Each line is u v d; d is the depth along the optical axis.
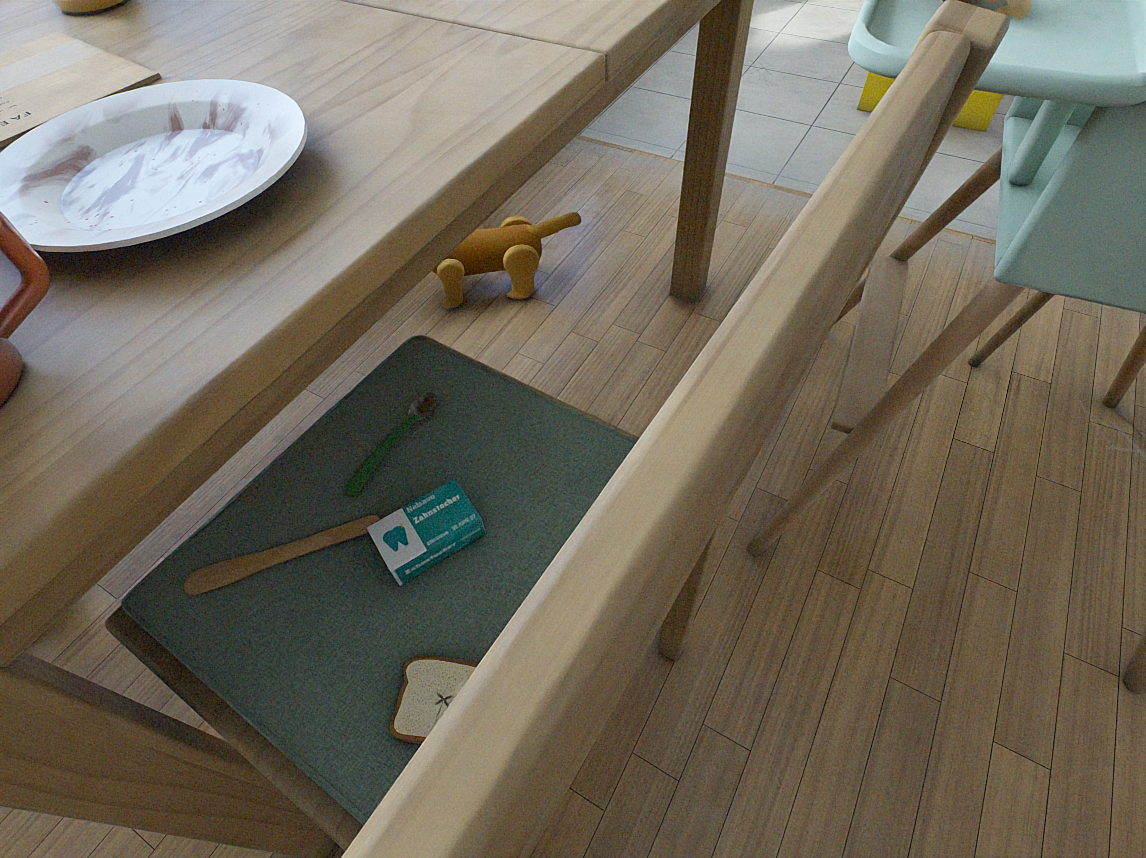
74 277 0.361
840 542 1.046
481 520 0.536
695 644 0.954
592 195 1.697
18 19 0.616
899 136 0.199
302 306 0.339
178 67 0.532
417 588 0.529
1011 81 0.498
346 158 0.429
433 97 0.479
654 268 1.499
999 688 0.898
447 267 1.350
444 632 0.504
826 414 1.210
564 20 0.558
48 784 0.394
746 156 1.783
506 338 1.375
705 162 1.159
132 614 0.524
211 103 0.453
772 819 0.813
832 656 0.934
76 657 0.982
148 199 0.400
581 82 0.497
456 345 1.368
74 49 0.554
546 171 1.780
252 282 0.352
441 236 0.529
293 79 0.508
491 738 0.097
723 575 1.019
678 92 2.034
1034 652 0.926
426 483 0.592
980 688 0.899
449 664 0.475
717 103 1.071
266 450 1.215
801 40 2.231
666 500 0.121
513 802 0.095
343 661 0.493
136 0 0.635
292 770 0.466
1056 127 0.665
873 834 0.799
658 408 1.237
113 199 0.402
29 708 0.363
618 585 0.112
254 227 0.384
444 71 0.506
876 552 1.032
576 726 0.113
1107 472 1.106
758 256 1.510
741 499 1.104
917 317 1.361
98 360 0.319
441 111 0.465
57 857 0.821
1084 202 0.565
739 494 1.110
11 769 0.368
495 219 1.648
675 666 0.935
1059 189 0.566
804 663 0.930
